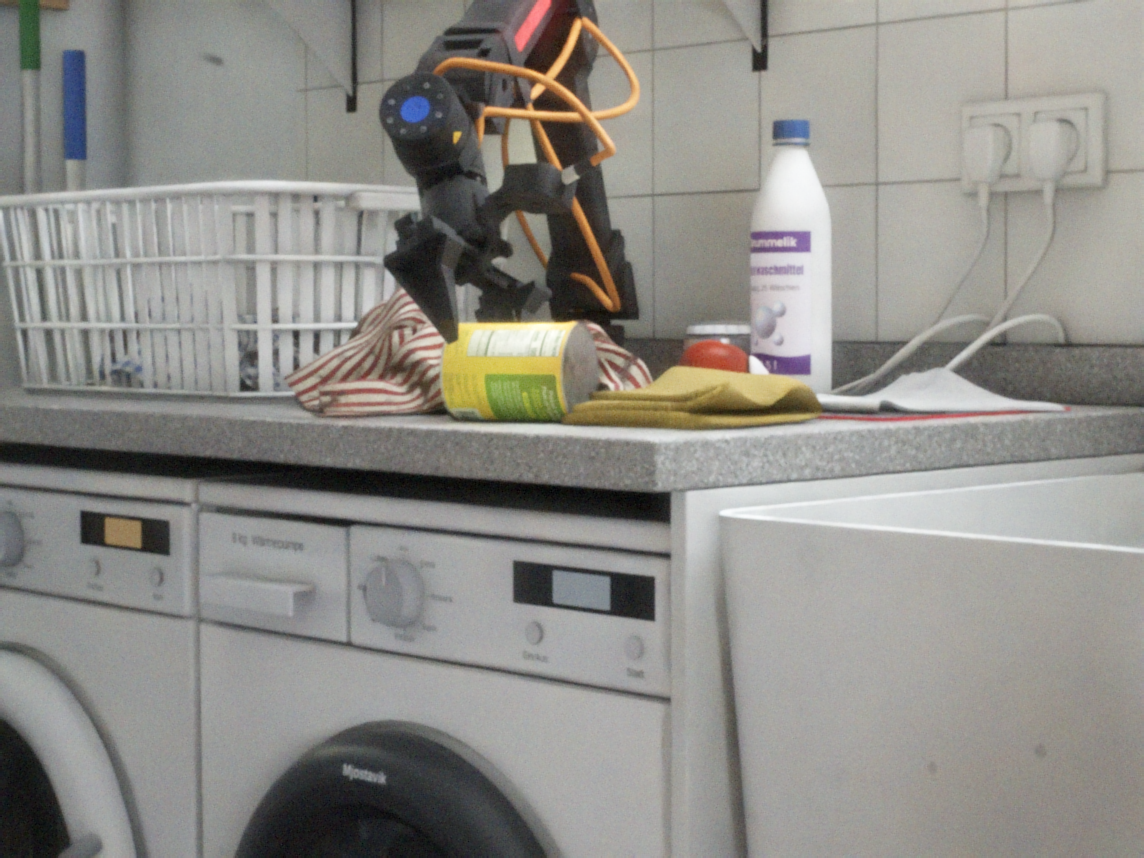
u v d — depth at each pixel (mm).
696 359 1994
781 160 2080
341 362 2053
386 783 1812
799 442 1679
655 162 2452
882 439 1742
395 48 2758
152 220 2230
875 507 1710
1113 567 1355
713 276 2398
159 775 2132
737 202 2370
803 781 1548
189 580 2084
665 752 1655
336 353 2064
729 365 1991
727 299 2385
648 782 1669
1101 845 1380
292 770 1910
